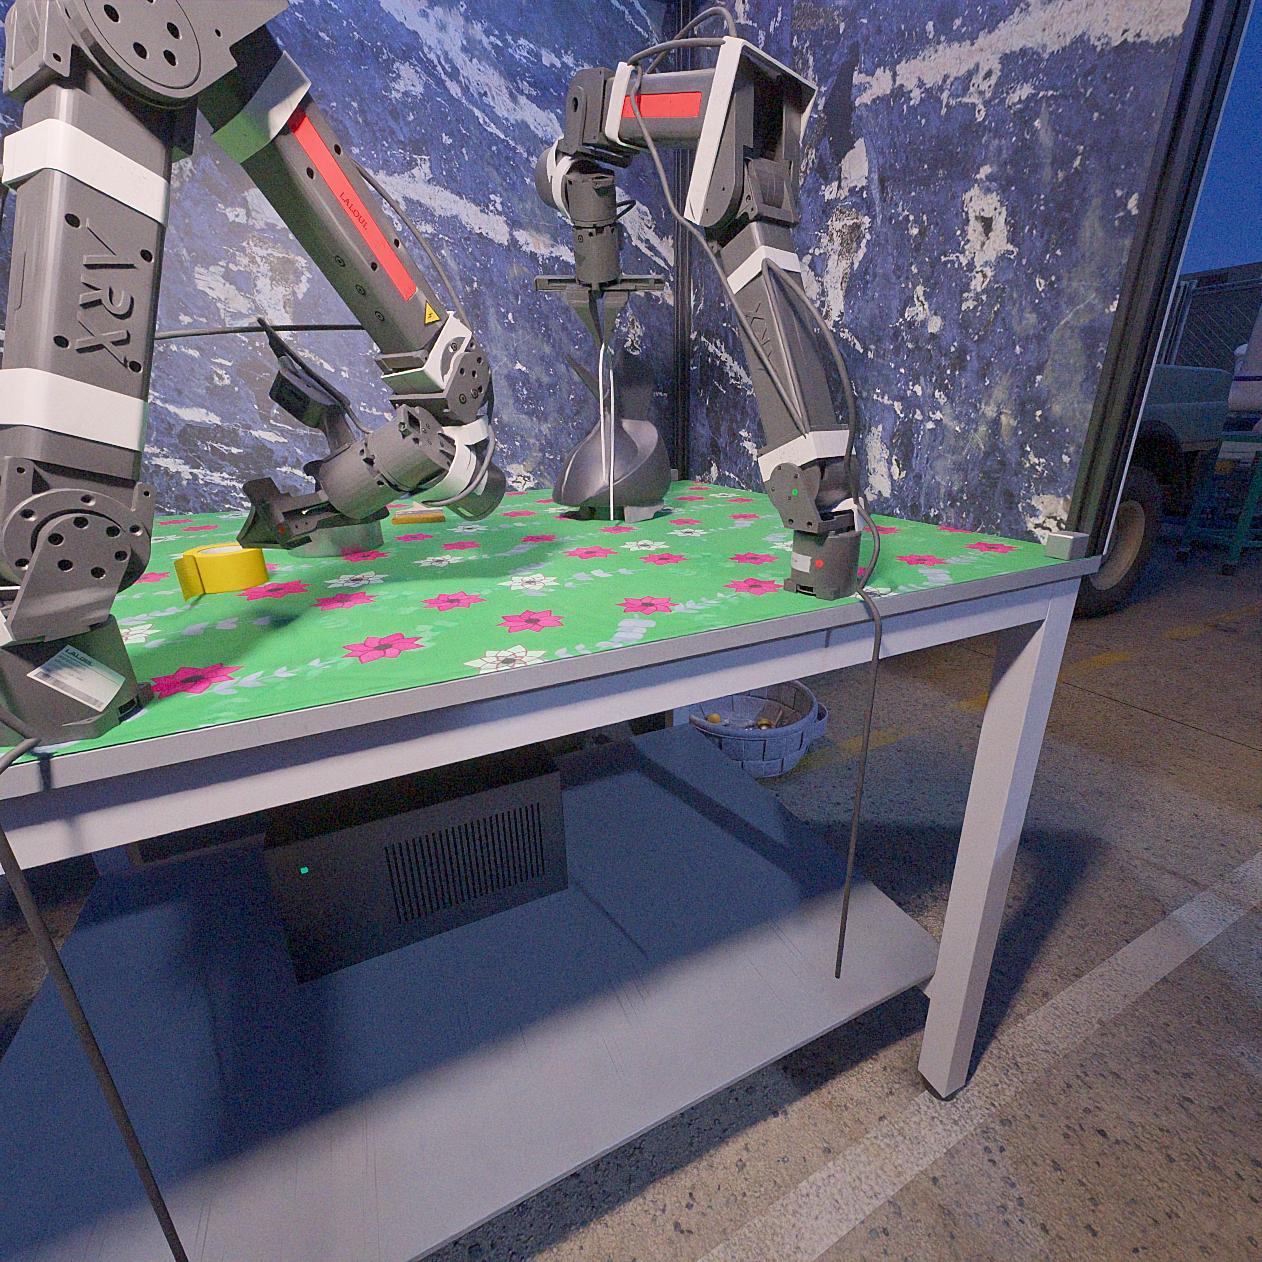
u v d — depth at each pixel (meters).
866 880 1.113
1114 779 1.794
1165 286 0.594
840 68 0.905
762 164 0.528
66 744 0.336
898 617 0.590
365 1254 0.641
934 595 0.587
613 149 0.692
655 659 0.471
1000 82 0.710
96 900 1.112
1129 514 3.053
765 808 1.315
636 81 0.586
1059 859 1.488
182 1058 0.837
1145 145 0.601
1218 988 1.166
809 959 0.958
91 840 0.353
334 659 0.443
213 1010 0.902
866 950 0.972
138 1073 0.821
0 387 0.321
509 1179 0.697
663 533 0.862
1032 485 0.744
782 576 0.632
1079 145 0.649
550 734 0.462
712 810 1.312
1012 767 0.764
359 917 0.944
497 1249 0.824
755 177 0.520
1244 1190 0.877
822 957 0.961
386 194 0.473
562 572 0.666
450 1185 0.693
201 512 1.116
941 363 0.828
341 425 0.530
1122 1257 0.811
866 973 0.933
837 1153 0.918
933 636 0.621
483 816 0.984
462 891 1.009
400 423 0.490
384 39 1.031
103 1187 0.704
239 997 0.920
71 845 0.350
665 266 1.339
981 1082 1.010
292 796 0.394
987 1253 0.814
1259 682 2.380
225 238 1.019
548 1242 0.829
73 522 0.317
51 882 1.490
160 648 0.471
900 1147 0.925
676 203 1.299
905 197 0.840
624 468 0.914
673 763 1.487
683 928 1.018
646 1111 0.758
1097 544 0.680
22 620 0.307
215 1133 0.750
